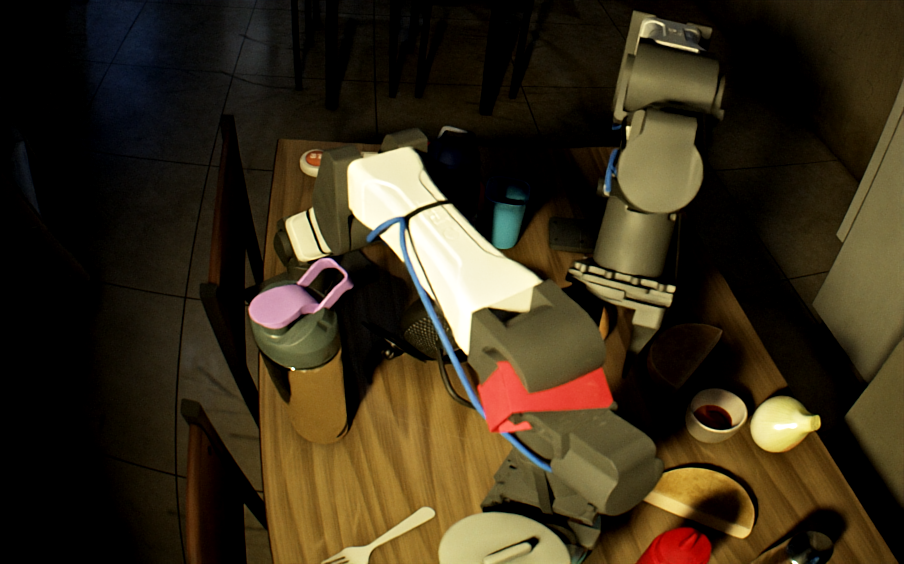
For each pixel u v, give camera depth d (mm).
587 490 365
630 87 548
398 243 498
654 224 520
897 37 2521
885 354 1539
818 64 2988
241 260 852
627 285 484
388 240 511
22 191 1157
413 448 644
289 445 586
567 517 456
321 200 561
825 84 2931
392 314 836
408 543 513
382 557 483
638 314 476
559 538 393
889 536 814
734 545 578
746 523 588
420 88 2628
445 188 801
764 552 546
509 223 982
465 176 803
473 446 670
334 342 552
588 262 528
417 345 727
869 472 919
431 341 712
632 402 782
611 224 526
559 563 368
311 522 495
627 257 511
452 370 774
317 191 564
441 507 574
